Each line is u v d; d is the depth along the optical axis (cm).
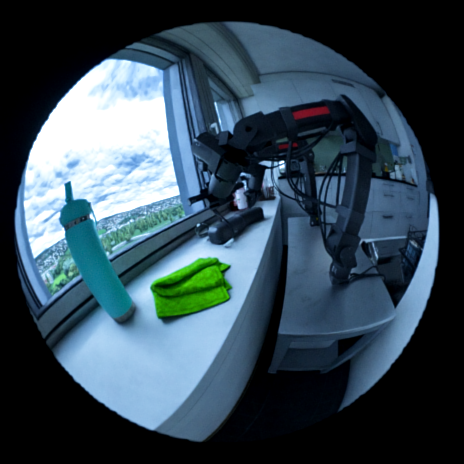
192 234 59.7
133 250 34.0
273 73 76.9
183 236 54.5
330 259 33.9
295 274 33.5
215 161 22.3
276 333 64.1
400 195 49.3
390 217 69.0
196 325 17.0
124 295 18.8
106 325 14.8
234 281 26.0
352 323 13.1
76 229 11.1
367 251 46.6
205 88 64.4
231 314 18.3
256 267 28.9
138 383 5.7
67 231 9.8
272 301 74.3
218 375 11.5
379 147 69.3
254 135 18.1
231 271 29.5
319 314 19.3
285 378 32.8
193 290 22.6
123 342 12.2
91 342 8.9
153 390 5.4
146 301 23.0
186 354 12.0
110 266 17.8
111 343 11.0
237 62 58.4
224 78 92.9
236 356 22.3
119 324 15.9
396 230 65.6
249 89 123.9
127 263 31.6
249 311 23.3
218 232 43.0
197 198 29.4
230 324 16.5
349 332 12.3
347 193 18.8
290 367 29.5
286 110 14.7
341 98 7.9
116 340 12.1
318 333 15.5
